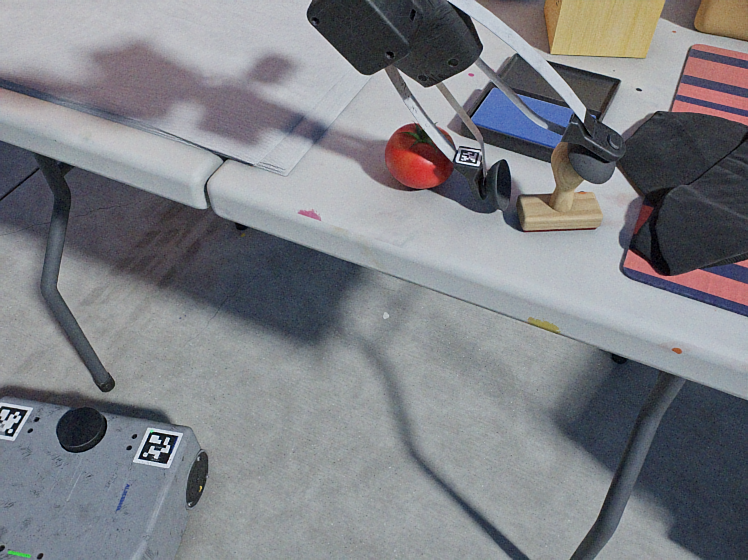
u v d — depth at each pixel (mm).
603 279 478
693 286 469
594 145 428
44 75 647
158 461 1005
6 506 961
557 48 670
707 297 462
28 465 1003
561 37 661
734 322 451
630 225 514
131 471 995
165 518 984
